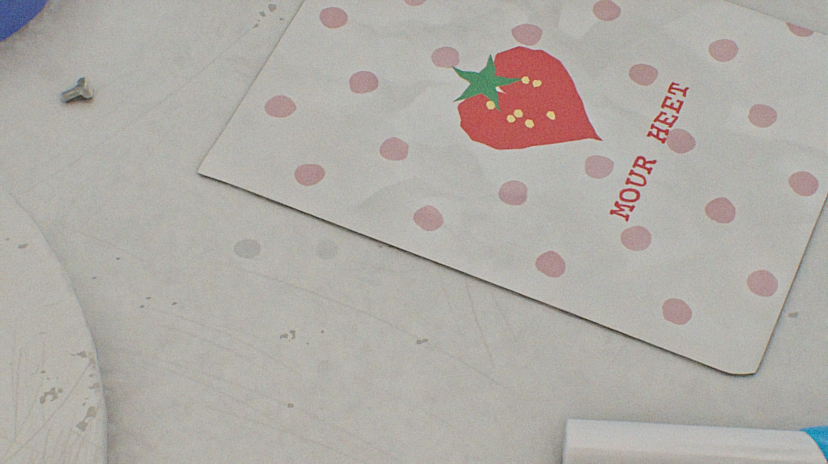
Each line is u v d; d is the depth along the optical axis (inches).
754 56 29.94
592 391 26.72
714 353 26.97
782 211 28.32
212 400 26.59
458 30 30.18
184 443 26.22
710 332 27.16
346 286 27.63
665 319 27.28
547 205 28.38
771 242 28.02
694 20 30.31
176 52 29.95
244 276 27.71
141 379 26.76
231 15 30.37
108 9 30.42
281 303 27.46
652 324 27.23
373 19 30.29
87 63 29.82
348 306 27.45
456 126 29.16
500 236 28.05
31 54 29.91
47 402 24.58
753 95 29.53
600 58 29.90
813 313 27.45
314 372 26.85
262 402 26.58
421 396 26.66
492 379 26.81
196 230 28.14
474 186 28.55
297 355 27.00
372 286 27.63
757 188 28.57
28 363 24.89
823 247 28.07
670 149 28.96
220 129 29.15
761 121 29.26
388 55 29.90
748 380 26.84
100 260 27.84
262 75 29.66
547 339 27.18
